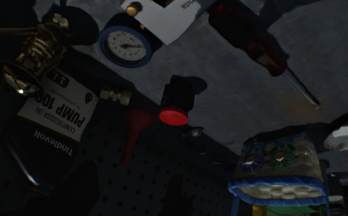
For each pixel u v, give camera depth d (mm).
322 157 464
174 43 270
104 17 252
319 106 314
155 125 469
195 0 189
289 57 250
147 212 498
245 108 358
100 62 326
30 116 265
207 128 439
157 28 223
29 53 221
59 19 256
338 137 361
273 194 451
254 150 416
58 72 312
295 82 268
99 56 315
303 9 194
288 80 283
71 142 304
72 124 312
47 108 286
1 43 321
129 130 414
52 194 95
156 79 338
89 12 248
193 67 301
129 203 454
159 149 561
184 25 214
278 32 225
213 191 660
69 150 299
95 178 131
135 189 476
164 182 539
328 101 300
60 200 96
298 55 244
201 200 639
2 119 326
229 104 358
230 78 305
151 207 489
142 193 485
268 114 360
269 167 359
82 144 422
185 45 270
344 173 529
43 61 233
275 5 199
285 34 225
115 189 442
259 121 383
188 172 609
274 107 341
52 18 254
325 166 506
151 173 520
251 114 370
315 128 368
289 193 427
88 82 351
